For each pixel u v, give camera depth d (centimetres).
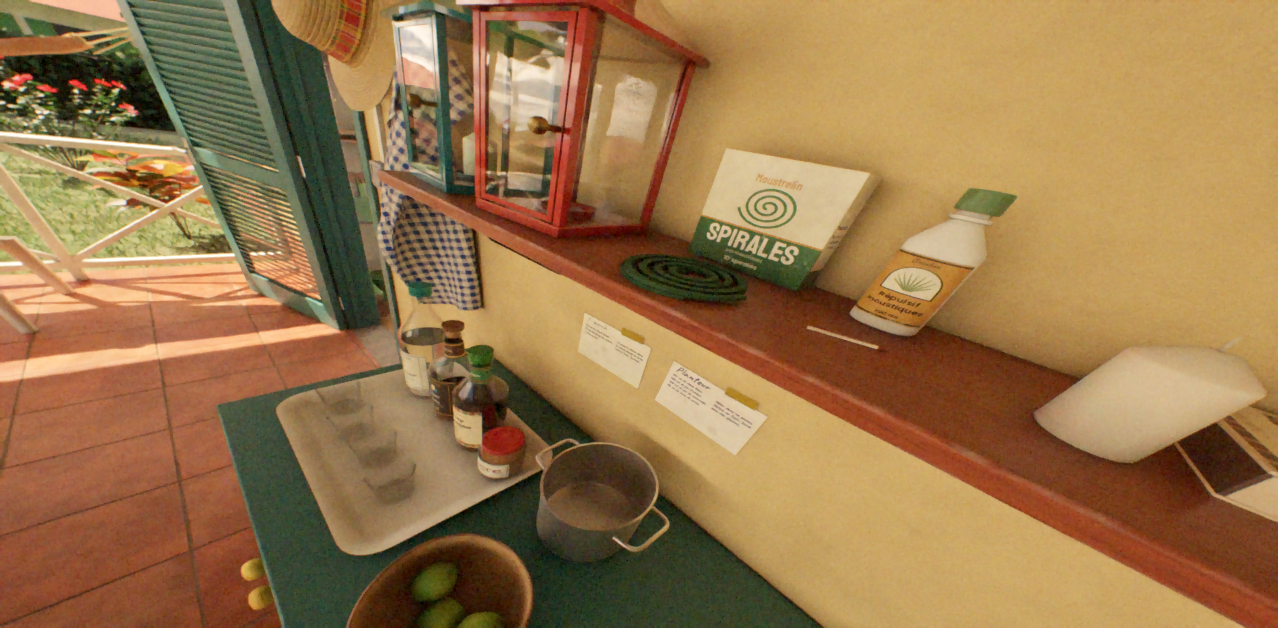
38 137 175.7
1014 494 15.1
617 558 53.4
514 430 61.0
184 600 95.4
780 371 20.3
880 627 44.4
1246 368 14.6
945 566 37.0
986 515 33.1
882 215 30.9
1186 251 21.8
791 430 43.5
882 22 27.1
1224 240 20.9
